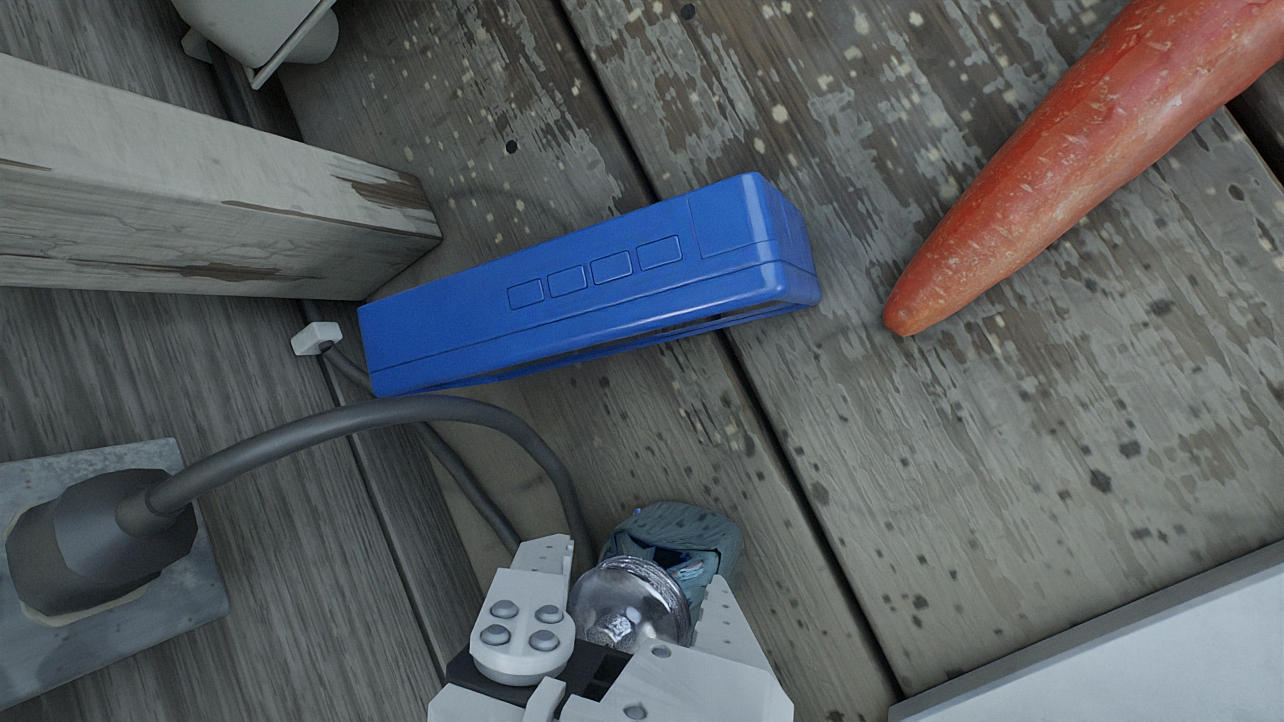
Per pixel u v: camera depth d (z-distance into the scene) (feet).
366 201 0.877
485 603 0.461
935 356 0.707
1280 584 0.553
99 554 0.506
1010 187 0.585
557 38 0.903
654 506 0.795
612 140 0.873
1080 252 0.646
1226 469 0.604
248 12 0.925
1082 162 0.554
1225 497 0.605
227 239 0.741
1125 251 0.631
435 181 1.009
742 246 0.542
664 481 0.855
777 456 0.802
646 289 0.582
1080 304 0.648
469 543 1.004
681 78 0.825
